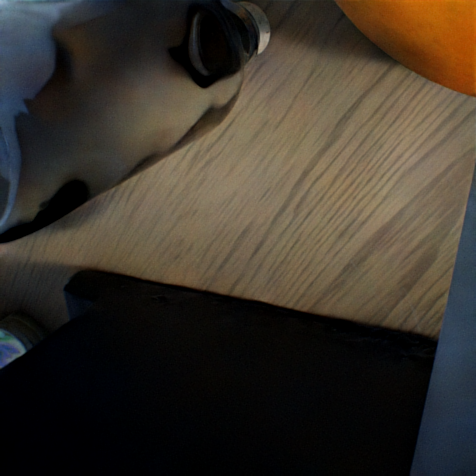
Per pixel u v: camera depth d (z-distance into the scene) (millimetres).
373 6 125
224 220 229
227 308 230
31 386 198
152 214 242
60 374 202
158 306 235
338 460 164
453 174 189
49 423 182
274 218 219
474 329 70
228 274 236
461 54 121
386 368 195
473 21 113
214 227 231
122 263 256
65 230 264
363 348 205
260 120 210
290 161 210
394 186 198
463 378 72
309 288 223
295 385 191
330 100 197
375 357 201
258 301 234
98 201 251
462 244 74
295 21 194
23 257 281
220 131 218
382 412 178
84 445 174
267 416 180
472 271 71
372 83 190
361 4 128
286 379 194
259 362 202
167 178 233
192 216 234
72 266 269
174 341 215
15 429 181
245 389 191
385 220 202
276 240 222
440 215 194
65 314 281
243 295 236
